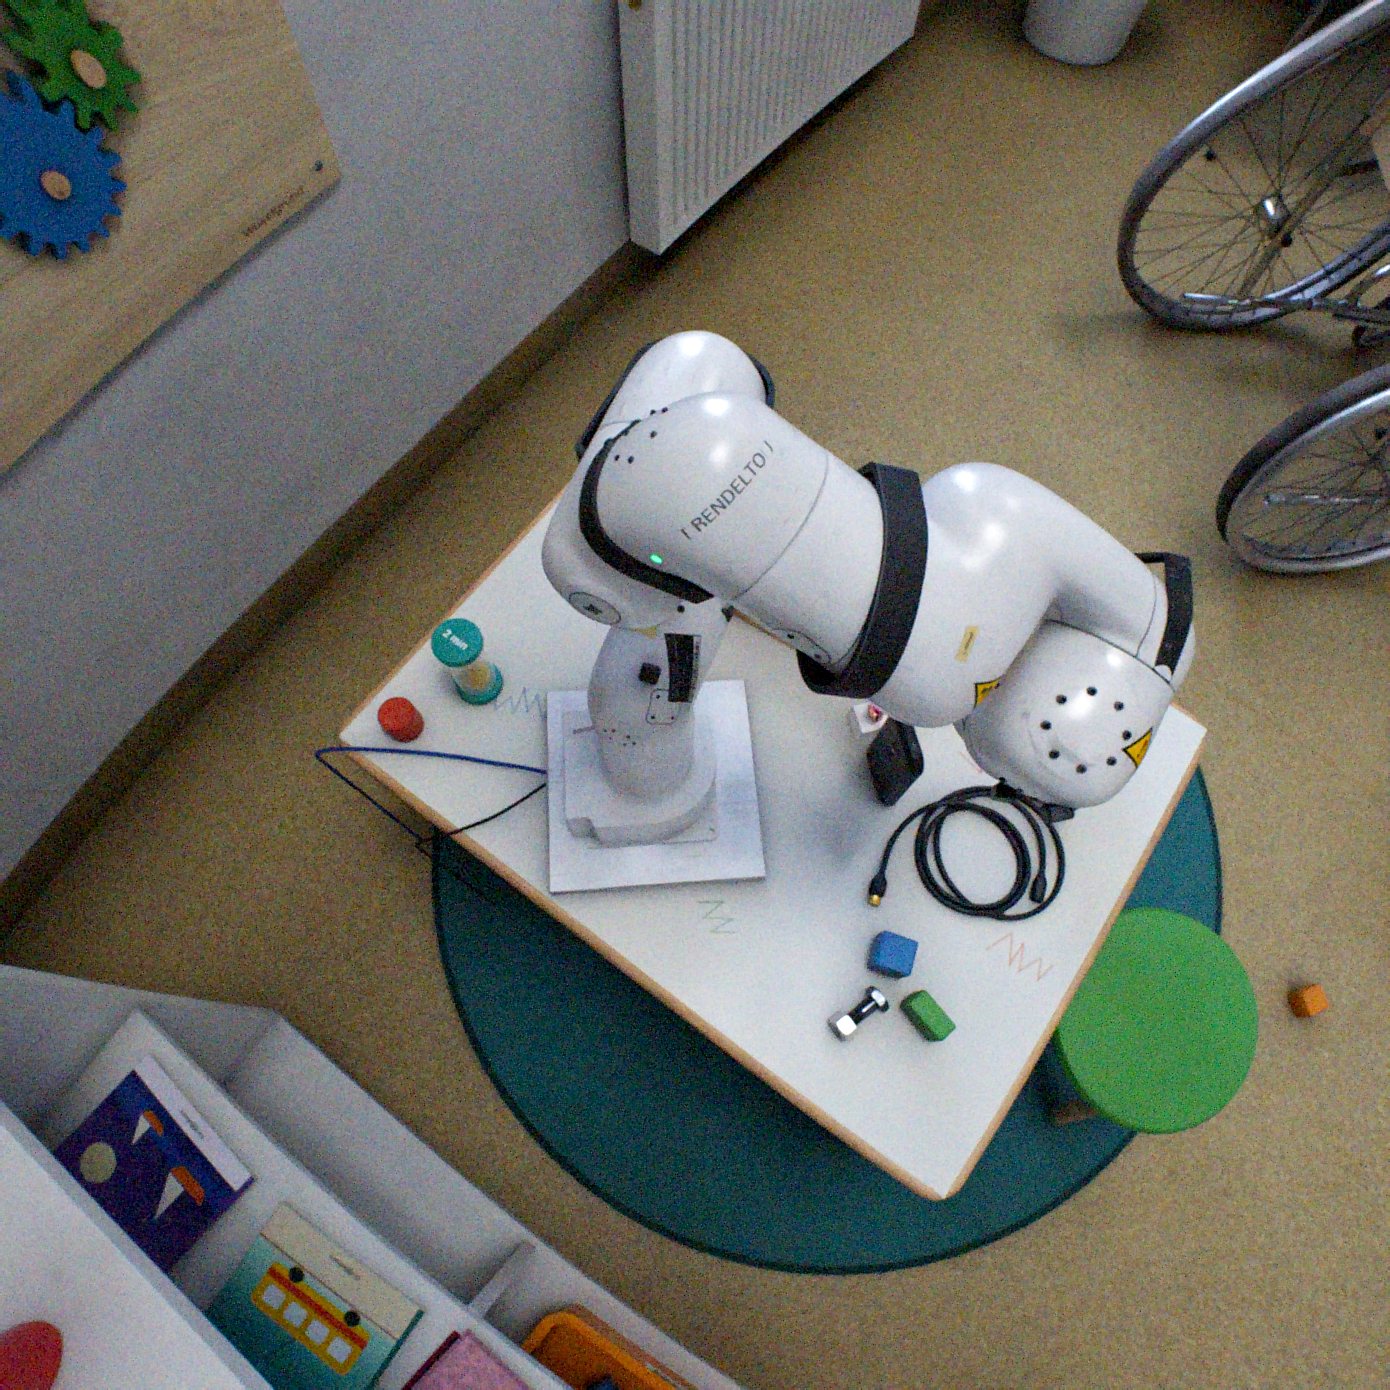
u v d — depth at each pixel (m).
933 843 0.863
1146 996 1.016
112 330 0.924
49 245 0.804
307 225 1.090
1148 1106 0.970
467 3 1.060
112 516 1.099
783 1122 1.237
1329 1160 1.205
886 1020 0.803
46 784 1.247
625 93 1.389
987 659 0.391
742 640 0.943
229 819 1.401
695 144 1.550
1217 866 1.367
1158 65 2.142
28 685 1.121
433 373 1.480
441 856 1.374
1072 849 0.861
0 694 1.085
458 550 1.582
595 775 0.795
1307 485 1.643
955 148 1.984
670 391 0.444
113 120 0.780
